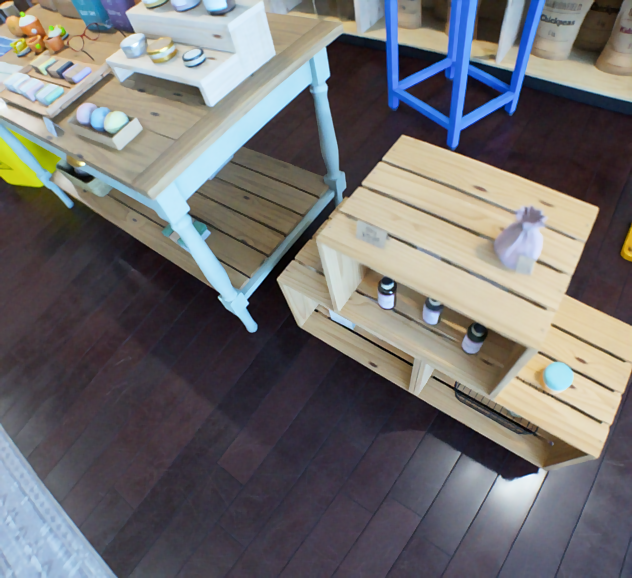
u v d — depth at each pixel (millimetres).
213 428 1369
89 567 1185
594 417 902
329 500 1191
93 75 1032
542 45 1845
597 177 1611
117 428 1424
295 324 1516
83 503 1300
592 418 912
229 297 1291
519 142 1784
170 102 930
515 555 1022
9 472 1396
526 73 1873
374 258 776
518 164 1718
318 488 1215
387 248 783
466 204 803
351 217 875
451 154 880
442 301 708
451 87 2063
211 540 1182
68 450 1409
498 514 1083
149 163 820
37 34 1324
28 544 1252
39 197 2230
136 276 1770
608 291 1353
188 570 1145
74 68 1054
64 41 1308
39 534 1263
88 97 1038
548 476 1106
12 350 1694
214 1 805
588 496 1058
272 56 953
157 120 899
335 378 1387
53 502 1314
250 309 1582
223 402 1411
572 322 962
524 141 1782
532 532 1042
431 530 1097
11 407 1545
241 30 838
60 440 1435
